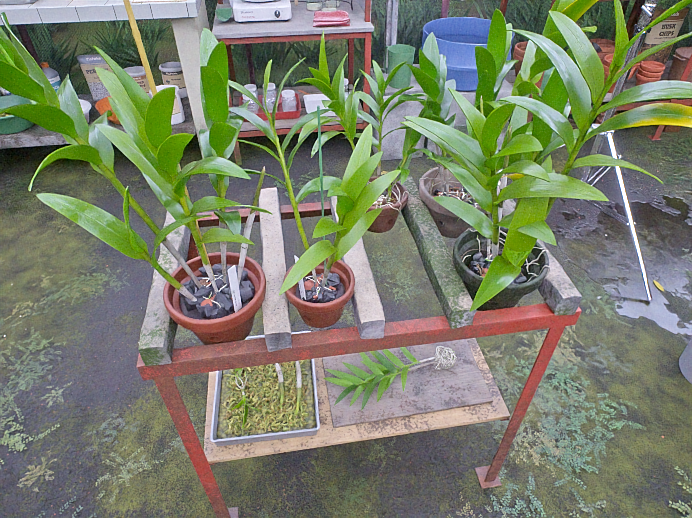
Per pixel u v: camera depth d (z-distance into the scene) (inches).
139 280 78.92
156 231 29.01
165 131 23.42
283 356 33.46
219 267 34.59
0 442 57.41
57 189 98.85
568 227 90.08
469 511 52.22
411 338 34.45
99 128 25.89
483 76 37.15
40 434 58.45
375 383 49.56
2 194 96.84
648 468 55.82
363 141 26.59
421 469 55.66
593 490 53.92
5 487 53.94
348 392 48.67
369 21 94.00
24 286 77.80
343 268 35.07
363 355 51.81
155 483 54.34
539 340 69.78
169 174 25.40
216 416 46.76
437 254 37.29
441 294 35.07
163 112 22.27
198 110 97.34
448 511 52.21
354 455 56.89
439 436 58.71
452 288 34.51
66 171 104.17
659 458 56.73
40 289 77.31
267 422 46.63
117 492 53.58
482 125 25.72
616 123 22.15
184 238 39.46
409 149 38.50
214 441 44.20
